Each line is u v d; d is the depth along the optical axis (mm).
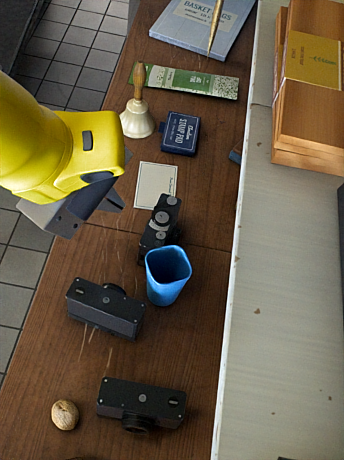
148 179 970
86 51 2571
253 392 416
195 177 991
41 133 437
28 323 776
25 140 419
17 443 679
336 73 603
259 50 688
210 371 771
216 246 904
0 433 683
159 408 661
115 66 2533
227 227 931
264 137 591
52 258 847
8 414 698
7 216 1941
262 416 405
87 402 721
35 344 759
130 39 1216
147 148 1019
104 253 865
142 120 1016
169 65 1179
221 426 397
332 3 695
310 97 572
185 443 706
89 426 703
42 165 458
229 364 427
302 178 561
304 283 483
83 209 559
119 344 776
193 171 999
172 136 1023
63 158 474
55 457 675
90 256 858
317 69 603
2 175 437
